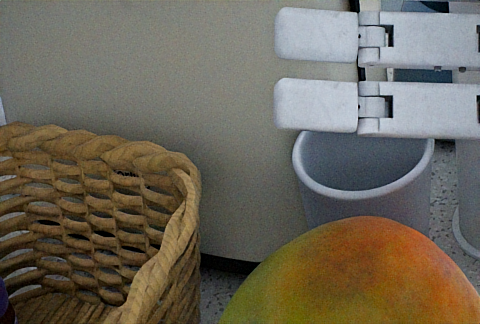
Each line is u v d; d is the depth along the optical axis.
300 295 0.484
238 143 0.634
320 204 0.572
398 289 0.481
